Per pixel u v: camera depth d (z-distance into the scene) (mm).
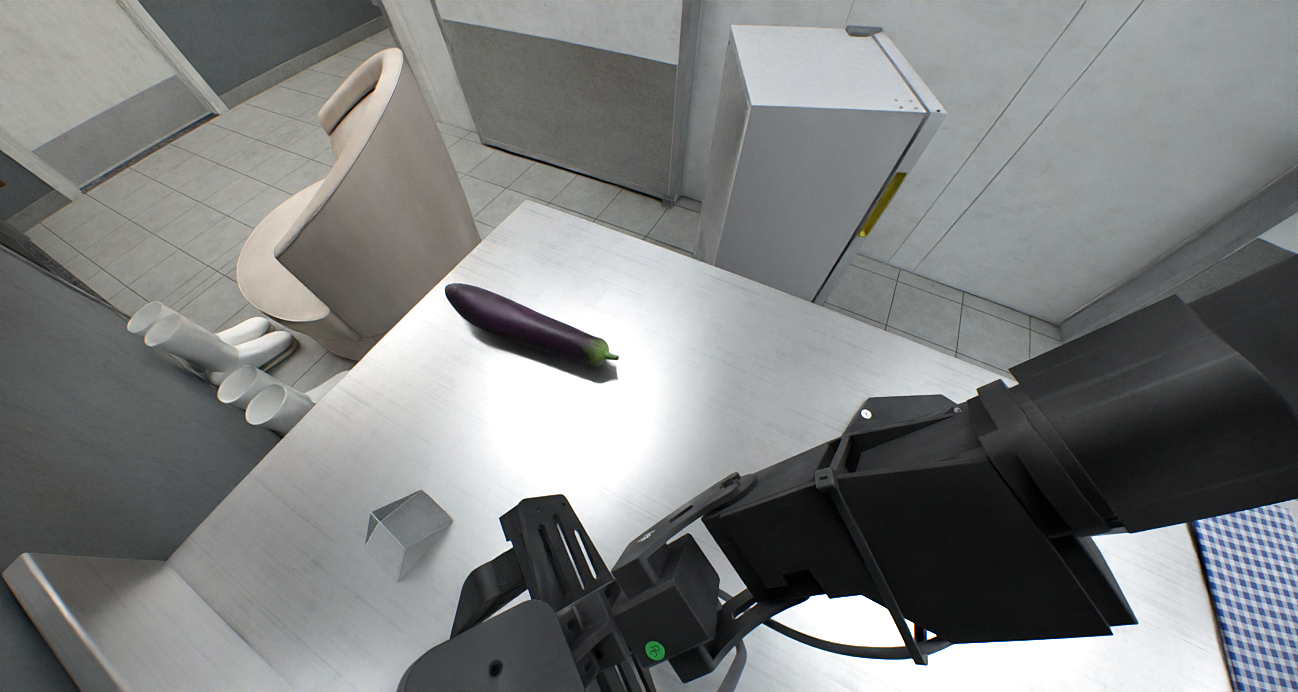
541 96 1759
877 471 110
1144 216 1131
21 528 280
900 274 1693
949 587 105
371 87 1159
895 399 387
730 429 383
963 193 1350
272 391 1075
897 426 133
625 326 446
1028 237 1353
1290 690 263
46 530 295
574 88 1649
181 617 277
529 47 1586
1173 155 991
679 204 1934
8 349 557
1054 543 89
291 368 1480
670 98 1492
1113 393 80
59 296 1142
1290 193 862
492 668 110
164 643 246
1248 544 318
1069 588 88
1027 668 283
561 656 116
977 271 1546
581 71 1570
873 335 438
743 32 971
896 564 113
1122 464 78
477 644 106
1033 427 86
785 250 1137
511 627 113
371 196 925
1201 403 69
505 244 516
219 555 328
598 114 1699
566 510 227
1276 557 311
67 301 1151
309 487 358
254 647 294
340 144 1305
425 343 438
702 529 338
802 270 1209
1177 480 72
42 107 1873
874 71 863
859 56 903
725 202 1043
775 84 826
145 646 235
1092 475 82
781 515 133
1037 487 86
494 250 510
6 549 254
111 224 1960
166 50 2158
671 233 1828
